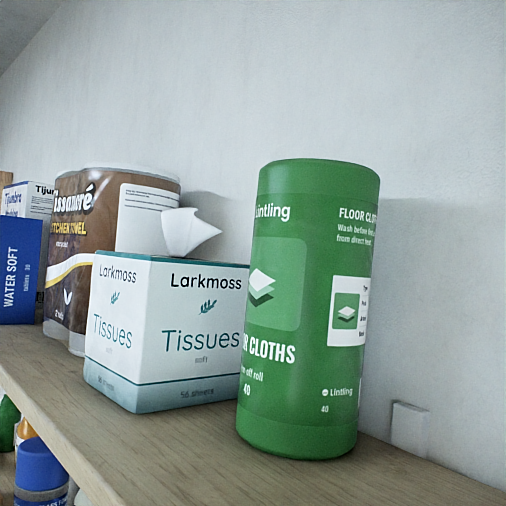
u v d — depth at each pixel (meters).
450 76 0.353
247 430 0.325
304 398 0.306
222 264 0.408
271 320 0.315
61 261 0.602
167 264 0.373
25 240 0.706
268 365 0.314
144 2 0.795
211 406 0.403
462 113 0.344
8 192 0.957
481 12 0.337
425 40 0.372
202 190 0.615
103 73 0.923
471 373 0.326
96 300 0.434
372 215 0.325
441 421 0.341
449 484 0.295
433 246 0.355
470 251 0.333
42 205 0.876
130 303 0.381
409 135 0.377
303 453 0.307
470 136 0.338
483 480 0.315
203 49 0.635
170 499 0.247
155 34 0.753
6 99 1.655
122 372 0.383
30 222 0.709
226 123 0.581
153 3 0.767
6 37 1.420
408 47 0.384
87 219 0.534
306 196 0.307
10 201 0.937
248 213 0.535
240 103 0.561
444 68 0.358
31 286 0.715
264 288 0.320
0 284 0.688
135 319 0.373
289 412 0.308
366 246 0.321
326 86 0.452
